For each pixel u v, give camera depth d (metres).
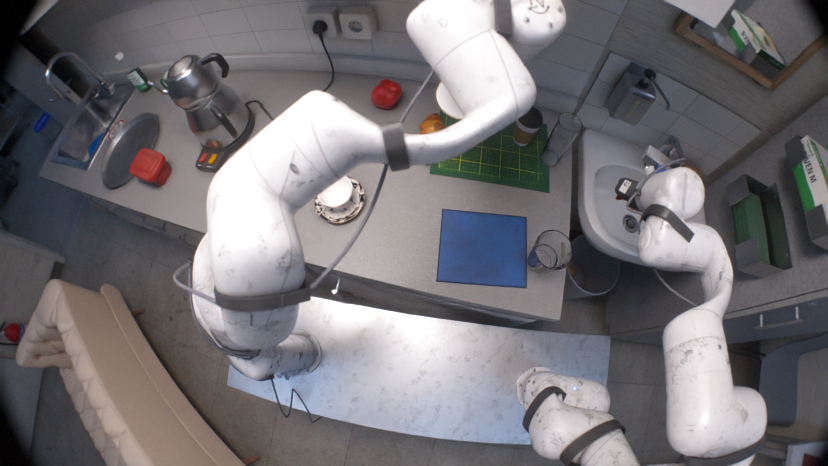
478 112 0.261
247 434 1.337
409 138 0.254
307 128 0.243
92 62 0.870
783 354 0.966
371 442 1.354
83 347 0.783
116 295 1.279
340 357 0.817
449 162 0.784
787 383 0.922
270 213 0.246
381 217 0.740
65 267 1.605
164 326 1.506
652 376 1.422
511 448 1.338
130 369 0.971
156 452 0.733
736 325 0.724
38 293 1.362
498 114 0.251
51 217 1.764
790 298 0.452
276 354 0.556
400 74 0.869
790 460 0.580
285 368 0.639
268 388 0.782
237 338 0.296
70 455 1.117
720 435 0.187
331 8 0.669
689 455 0.211
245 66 0.911
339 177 0.286
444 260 0.707
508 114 0.254
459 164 0.782
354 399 0.780
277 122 0.252
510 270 0.699
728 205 0.756
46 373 1.302
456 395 0.785
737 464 0.191
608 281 1.354
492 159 0.788
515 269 0.699
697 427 0.204
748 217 0.574
